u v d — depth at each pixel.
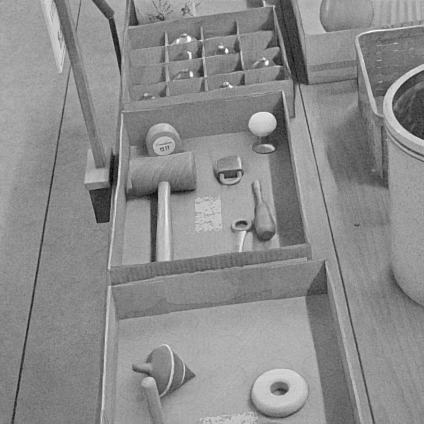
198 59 2.071
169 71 2.085
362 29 1.991
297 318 1.506
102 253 3.006
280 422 1.321
